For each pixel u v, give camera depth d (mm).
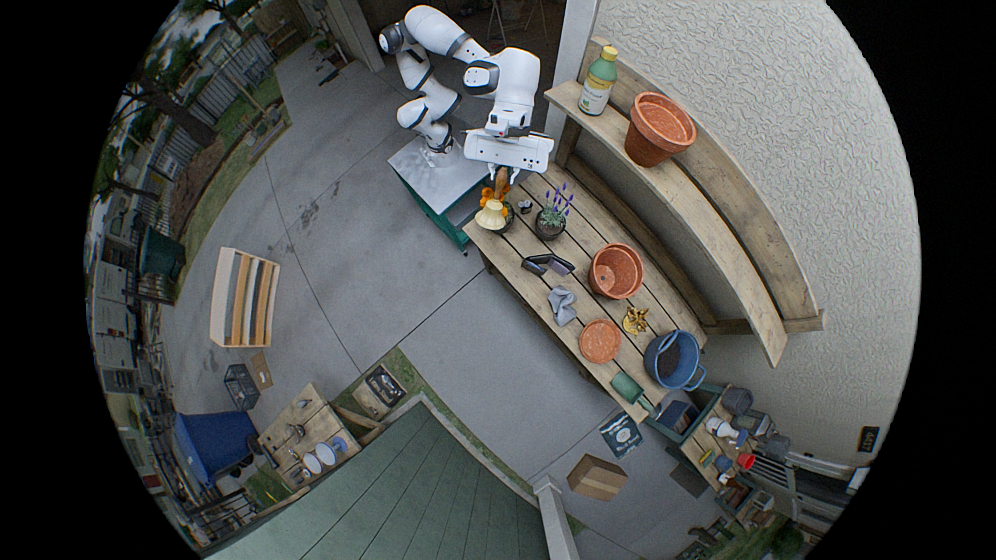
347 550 323
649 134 415
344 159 2056
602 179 977
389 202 1941
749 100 287
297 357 1682
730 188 445
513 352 1699
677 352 833
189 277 1853
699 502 1297
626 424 1487
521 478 1501
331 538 325
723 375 1003
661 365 821
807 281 331
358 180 1997
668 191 524
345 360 1686
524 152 544
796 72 132
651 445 1510
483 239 964
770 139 299
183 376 1519
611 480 1296
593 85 470
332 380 1650
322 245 1879
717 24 212
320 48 2599
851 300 198
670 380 785
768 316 453
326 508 418
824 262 281
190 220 2085
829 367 298
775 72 180
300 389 1623
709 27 234
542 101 2146
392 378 1643
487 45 2388
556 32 2473
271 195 2020
